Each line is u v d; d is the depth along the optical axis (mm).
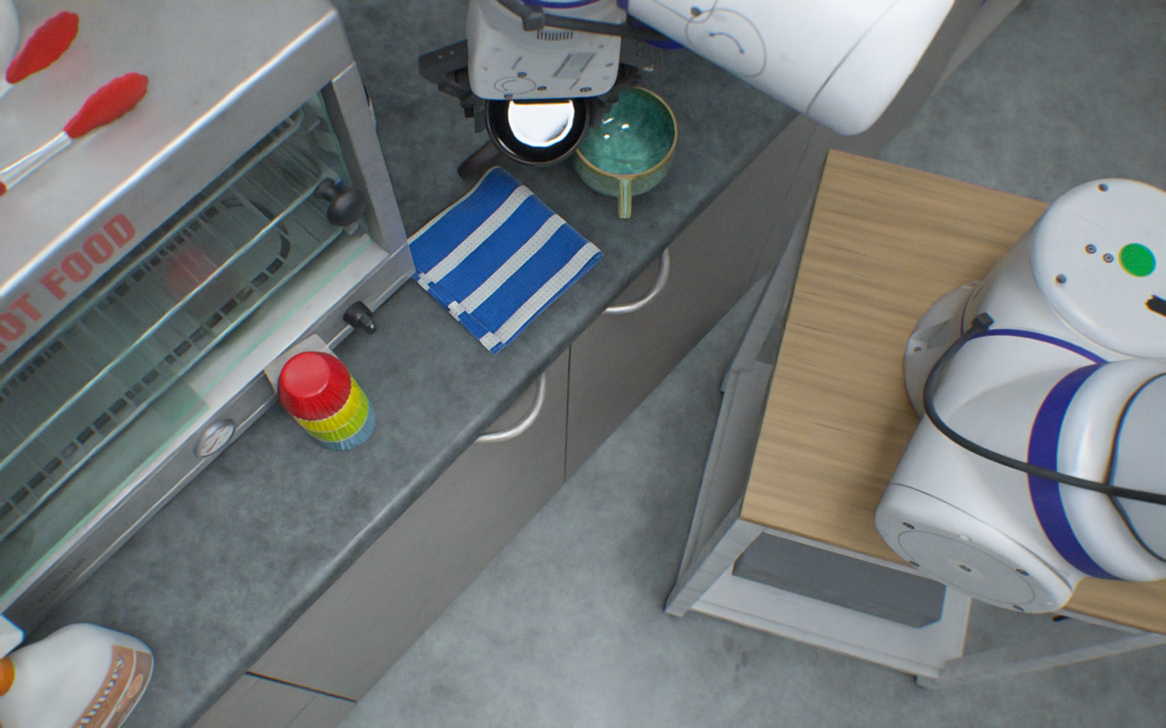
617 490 1890
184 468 927
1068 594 815
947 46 1732
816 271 1159
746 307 2010
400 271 995
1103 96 2174
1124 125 2152
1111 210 869
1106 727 1764
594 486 1892
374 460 979
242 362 916
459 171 854
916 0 493
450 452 985
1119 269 851
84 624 824
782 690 1781
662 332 1504
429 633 1805
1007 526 788
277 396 974
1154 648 1808
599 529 1867
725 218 1315
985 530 794
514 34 640
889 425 1102
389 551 1143
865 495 1078
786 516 1070
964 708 1775
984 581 863
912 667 1665
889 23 494
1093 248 856
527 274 1034
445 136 1093
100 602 934
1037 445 759
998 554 798
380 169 837
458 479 1164
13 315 617
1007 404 809
